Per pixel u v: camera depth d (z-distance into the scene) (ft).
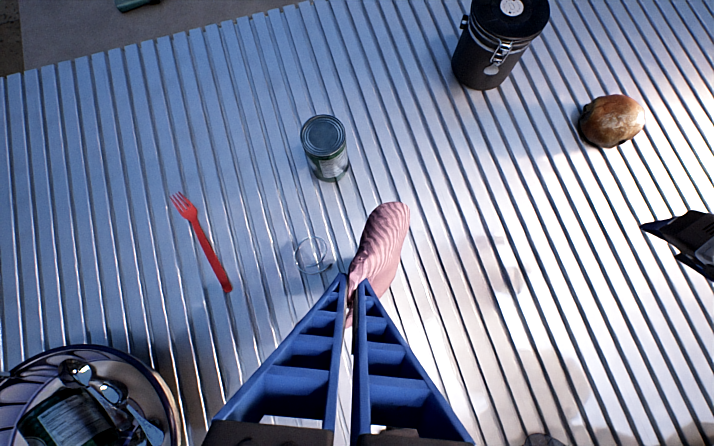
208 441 0.204
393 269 0.713
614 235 1.703
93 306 1.615
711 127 1.844
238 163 1.787
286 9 2.016
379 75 1.913
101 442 1.275
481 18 1.505
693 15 2.015
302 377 0.265
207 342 1.579
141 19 2.265
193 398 1.523
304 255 1.675
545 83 1.904
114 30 2.244
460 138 1.824
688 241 0.826
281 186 1.763
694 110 1.868
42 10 2.279
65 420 1.264
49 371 1.394
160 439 1.349
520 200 1.744
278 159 1.793
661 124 1.852
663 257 1.678
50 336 1.583
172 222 1.743
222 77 1.907
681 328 1.599
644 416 1.511
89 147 1.805
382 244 0.499
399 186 1.760
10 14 5.104
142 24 2.256
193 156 1.795
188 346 1.574
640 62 1.958
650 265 1.668
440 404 0.258
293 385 0.270
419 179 1.769
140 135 1.823
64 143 1.825
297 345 0.311
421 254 1.677
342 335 0.349
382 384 0.270
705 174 1.799
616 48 1.974
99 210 1.725
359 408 0.243
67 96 1.876
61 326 1.593
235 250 1.696
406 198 1.745
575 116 1.857
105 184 1.761
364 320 0.356
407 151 1.806
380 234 0.520
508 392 1.569
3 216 1.716
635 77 1.917
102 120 1.843
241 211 1.726
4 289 1.632
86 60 1.930
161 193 1.747
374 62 1.933
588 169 1.785
